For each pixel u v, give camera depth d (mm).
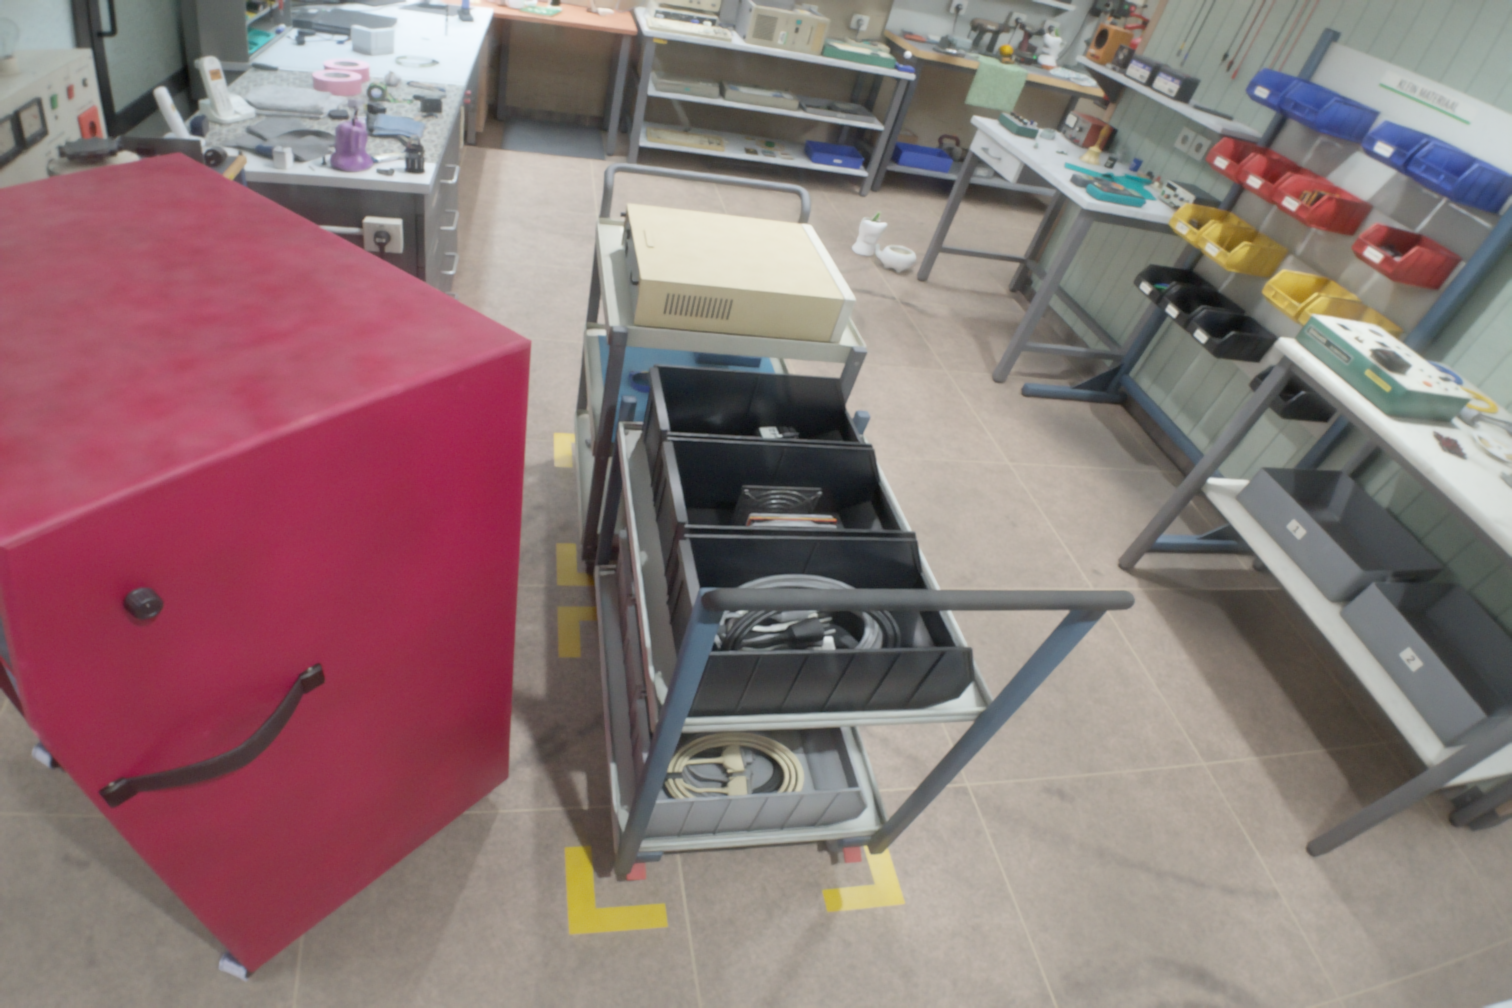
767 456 1274
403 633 927
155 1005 1106
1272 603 2399
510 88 4421
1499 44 1755
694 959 1341
